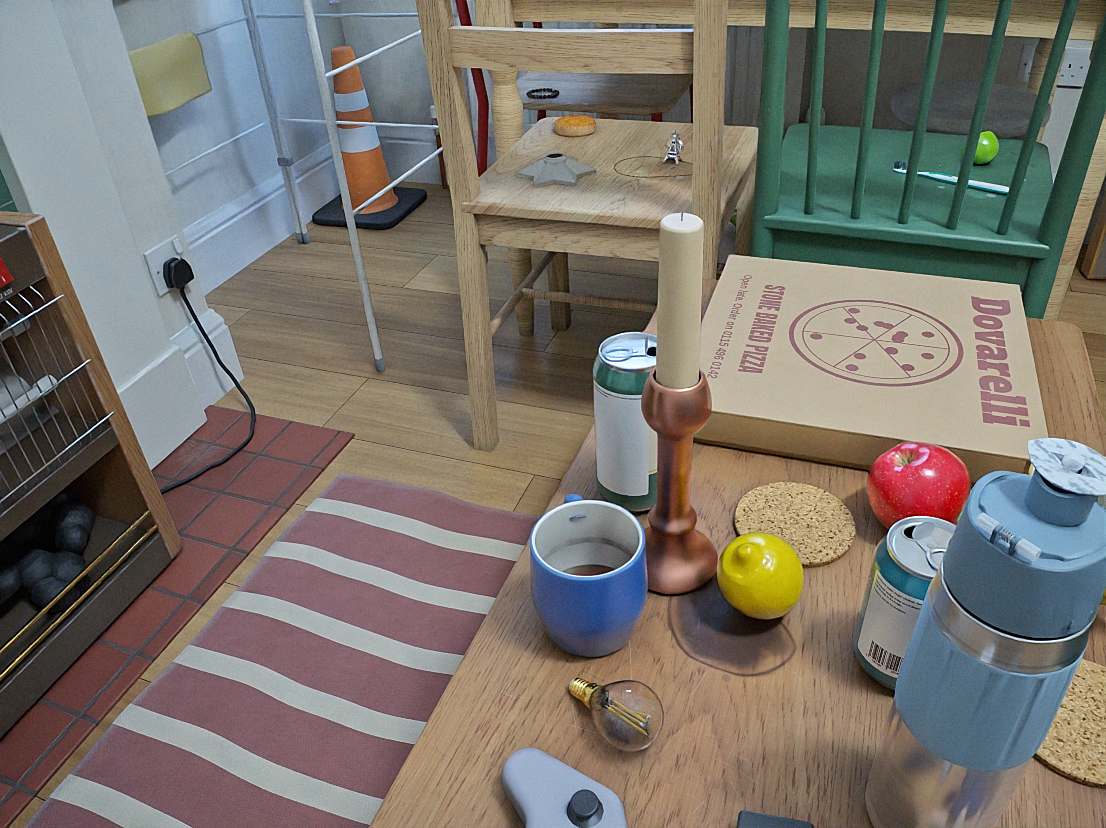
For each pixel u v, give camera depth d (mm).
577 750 549
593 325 1857
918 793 440
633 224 1203
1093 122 939
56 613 1148
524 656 614
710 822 504
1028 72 1897
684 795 519
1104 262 1866
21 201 1211
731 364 834
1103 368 1612
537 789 500
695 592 653
